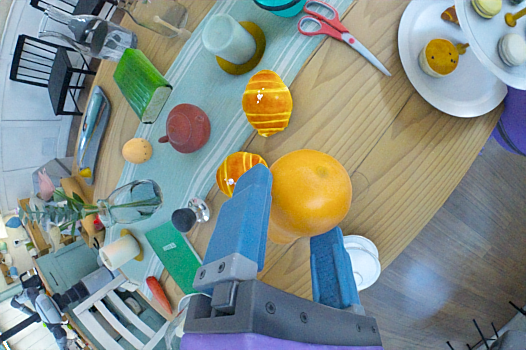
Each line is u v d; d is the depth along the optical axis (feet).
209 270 0.227
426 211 1.243
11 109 1.658
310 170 0.459
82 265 2.908
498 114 1.217
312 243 0.534
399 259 3.641
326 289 0.400
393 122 1.262
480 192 3.556
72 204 0.691
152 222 1.365
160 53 1.368
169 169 1.351
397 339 3.596
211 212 1.297
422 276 3.603
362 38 1.278
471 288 3.512
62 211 0.554
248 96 1.156
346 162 1.277
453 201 3.592
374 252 1.194
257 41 1.302
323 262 0.466
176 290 1.358
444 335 3.511
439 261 3.586
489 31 0.738
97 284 2.535
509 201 3.502
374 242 1.261
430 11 1.235
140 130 1.370
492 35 0.737
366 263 1.044
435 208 1.239
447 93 1.226
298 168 0.452
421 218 1.244
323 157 0.512
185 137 1.090
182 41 1.355
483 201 3.548
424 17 1.238
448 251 3.578
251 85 1.171
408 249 3.634
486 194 3.546
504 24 0.733
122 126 1.392
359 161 1.273
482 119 1.225
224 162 1.198
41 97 2.763
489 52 0.738
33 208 0.383
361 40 1.278
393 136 1.262
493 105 1.170
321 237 0.535
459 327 3.490
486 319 3.434
